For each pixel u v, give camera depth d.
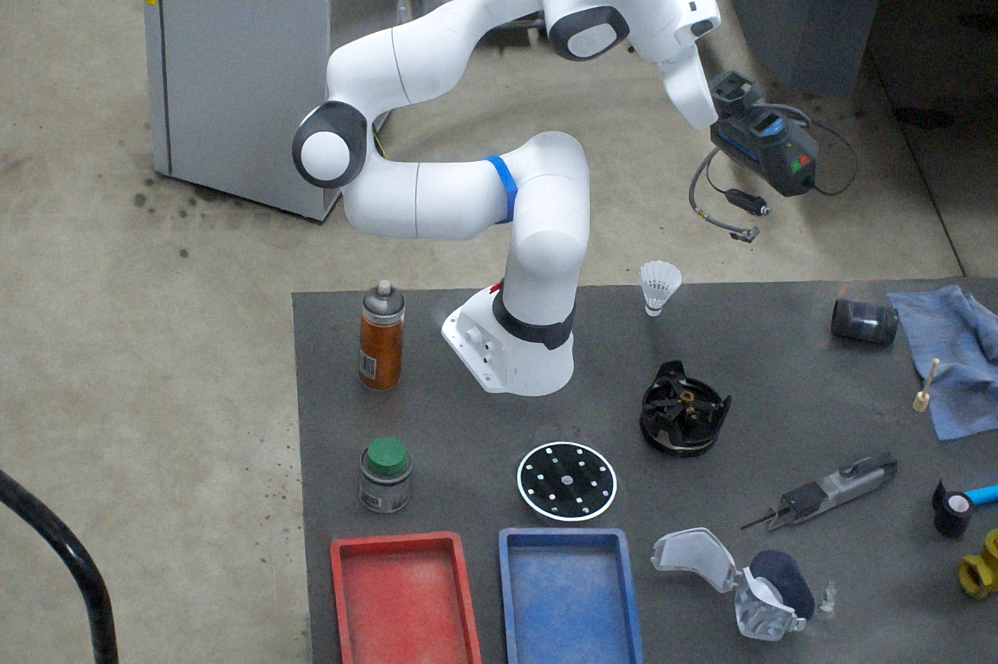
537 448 2.607
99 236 4.108
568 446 2.614
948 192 4.501
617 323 2.841
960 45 4.961
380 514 2.529
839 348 2.847
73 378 3.796
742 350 2.824
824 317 2.894
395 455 2.484
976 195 4.503
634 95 4.660
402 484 2.497
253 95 3.987
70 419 3.715
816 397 2.766
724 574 2.438
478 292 2.772
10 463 3.618
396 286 4.081
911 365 2.835
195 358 3.869
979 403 2.785
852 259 4.288
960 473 2.682
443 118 4.522
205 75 3.994
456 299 2.846
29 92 4.450
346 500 2.541
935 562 2.557
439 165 2.508
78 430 3.696
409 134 4.465
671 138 4.549
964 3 5.112
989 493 2.629
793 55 3.962
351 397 2.679
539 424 2.676
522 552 2.499
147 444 3.687
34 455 3.639
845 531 2.583
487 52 4.733
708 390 2.704
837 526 2.588
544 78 4.676
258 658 3.347
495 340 2.682
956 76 4.855
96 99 4.453
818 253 4.292
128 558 3.481
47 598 3.397
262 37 3.862
